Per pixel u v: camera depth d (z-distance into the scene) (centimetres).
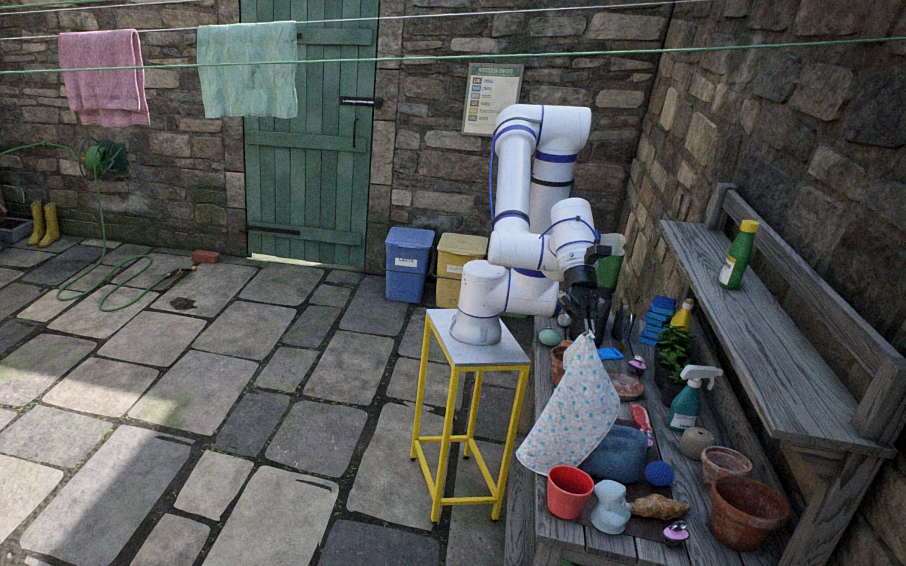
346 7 423.4
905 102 139.2
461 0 399.6
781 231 186.7
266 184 499.2
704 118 274.2
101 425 333.5
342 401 351.6
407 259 442.7
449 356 239.8
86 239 575.3
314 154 475.8
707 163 261.0
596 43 386.3
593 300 158.8
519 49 400.9
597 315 158.0
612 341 238.6
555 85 404.2
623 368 221.9
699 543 153.1
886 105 145.5
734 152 232.1
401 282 452.7
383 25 420.6
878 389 120.2
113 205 554.7
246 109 286.9
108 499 285.7
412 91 433.1
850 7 168.4
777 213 189.8
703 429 180.3
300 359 390.6
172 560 255.4
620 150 407.7
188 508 280.8
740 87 239.1
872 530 128.9
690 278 190.0
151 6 467.2
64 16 492.3
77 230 580.1
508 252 178.1
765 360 148.2
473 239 444.7
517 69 404.9
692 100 298.8
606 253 153.5
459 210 458.8
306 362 387.5
